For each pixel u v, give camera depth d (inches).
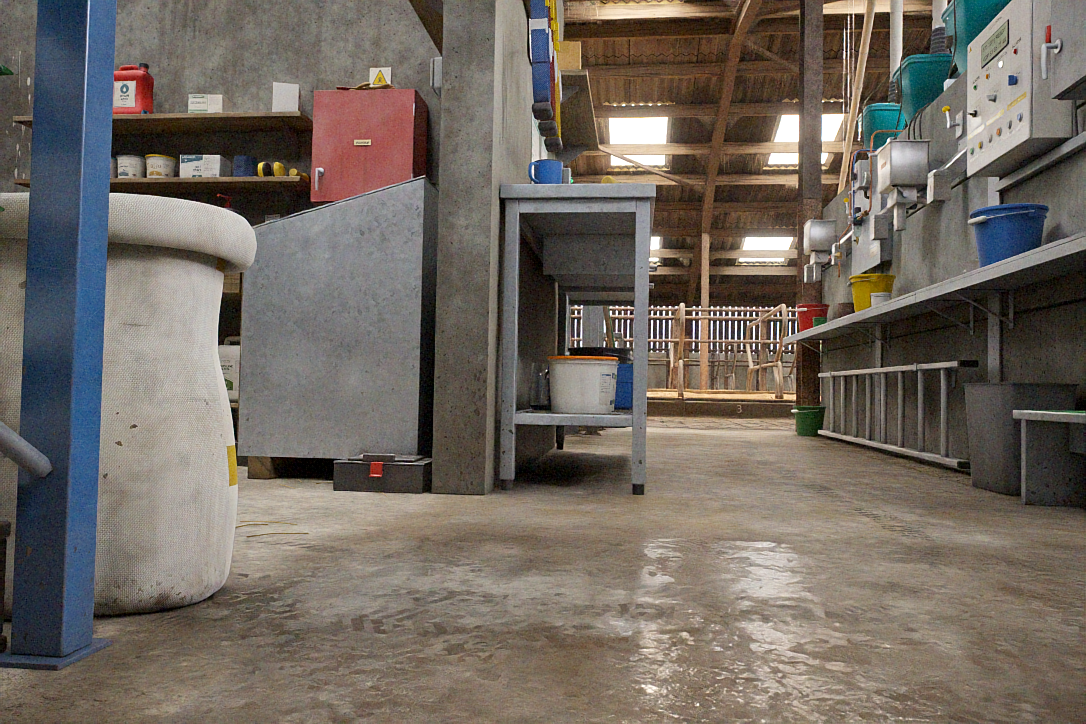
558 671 34.37
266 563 53.75
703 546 62.71
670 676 34.04
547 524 71.38
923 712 30.72
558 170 96.60
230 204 161.92
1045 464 90.73
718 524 73.24
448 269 90.81
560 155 156.85
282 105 159.84
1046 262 94.92
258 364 100.75
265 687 31.89
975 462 106.97
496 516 75.23
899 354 170.54
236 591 46.42
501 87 95.59
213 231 43.22
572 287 137.76
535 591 47.80
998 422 100.51
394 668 34.33
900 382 154.93
